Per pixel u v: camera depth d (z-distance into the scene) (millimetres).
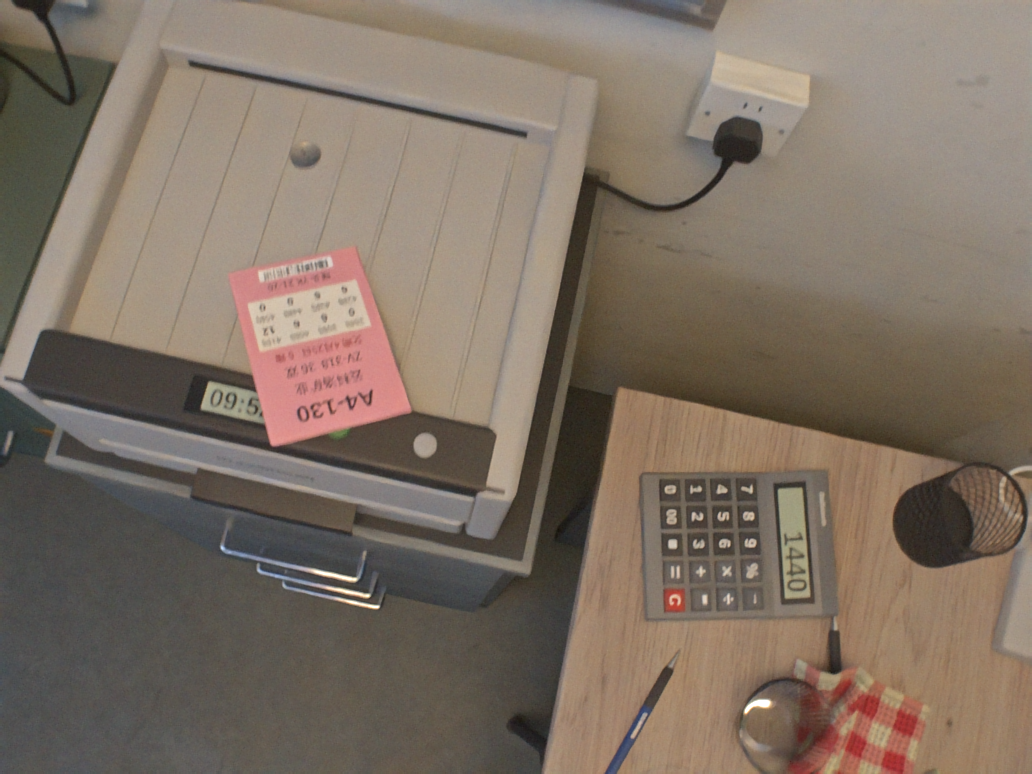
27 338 686
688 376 1569
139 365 688
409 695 1564
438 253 766
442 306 754
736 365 1479
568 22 805
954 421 1513
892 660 893
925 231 999
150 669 1535
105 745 1494
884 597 909
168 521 1149
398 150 789
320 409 684
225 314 736
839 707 829
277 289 729
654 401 943
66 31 956
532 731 1443
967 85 769
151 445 781
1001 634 894
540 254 742
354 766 1524
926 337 1243
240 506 818
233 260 749
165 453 804
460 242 771
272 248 755
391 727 1547
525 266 741
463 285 761
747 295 1239
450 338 748
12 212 915
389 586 1368
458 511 770
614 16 786
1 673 1508
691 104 880
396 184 780
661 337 1434
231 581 1588
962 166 876
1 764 1468
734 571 883
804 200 995
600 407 1732
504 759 1549
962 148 850
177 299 736
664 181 1018
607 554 897
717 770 851
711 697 869
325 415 682
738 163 956
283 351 703
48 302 695
